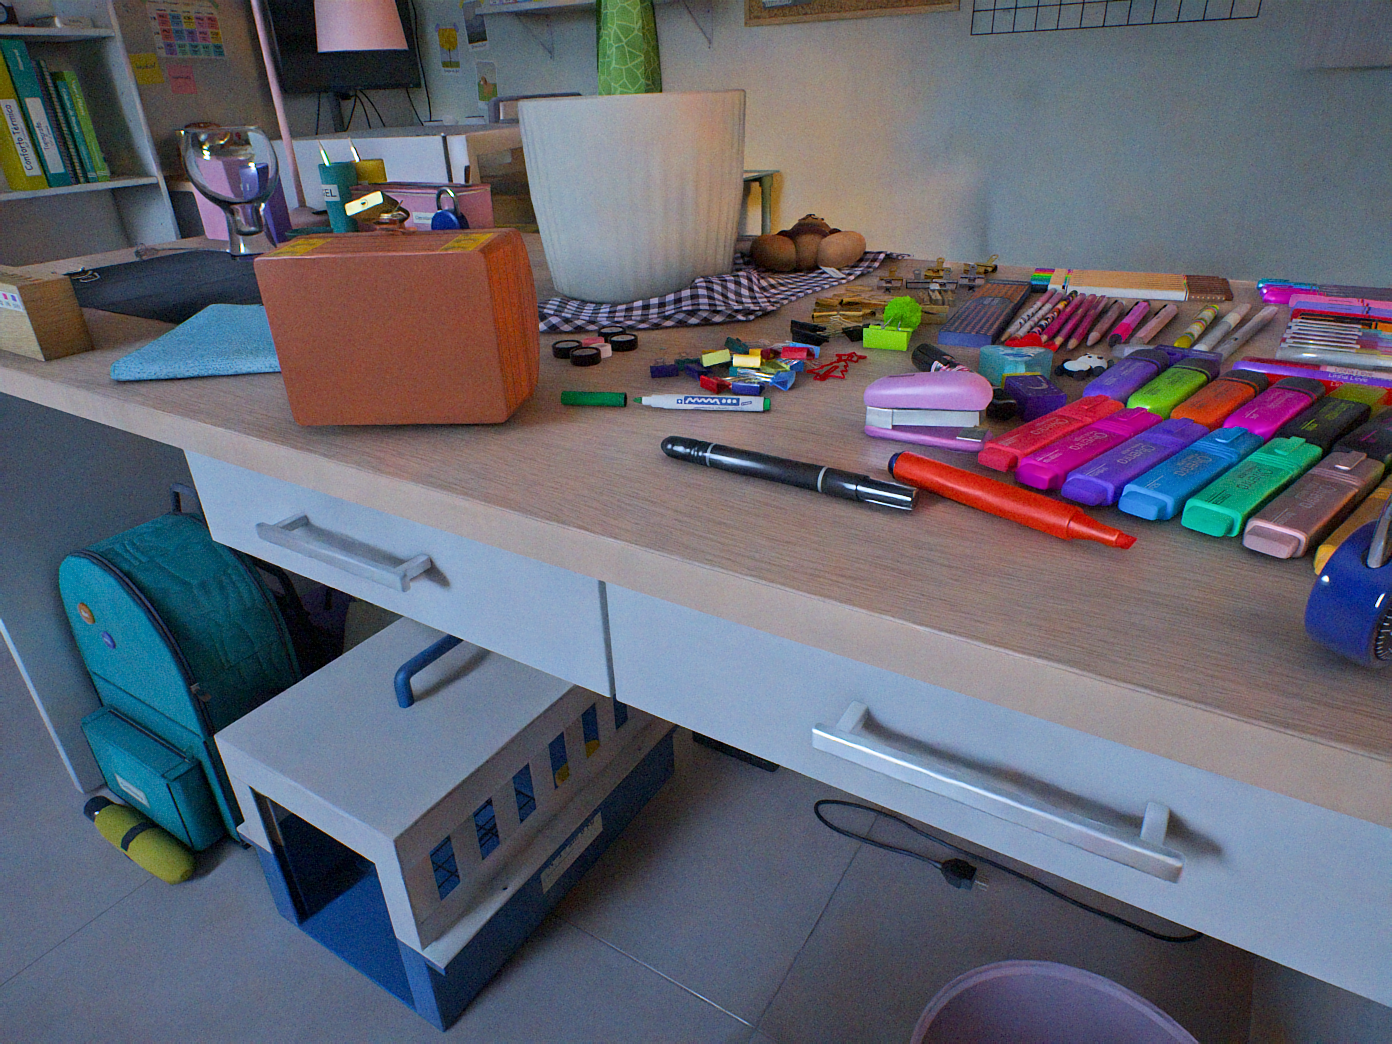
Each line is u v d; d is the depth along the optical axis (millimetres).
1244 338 637
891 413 483
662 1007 983
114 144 2337
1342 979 338
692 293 753
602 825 1160
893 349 645
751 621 371
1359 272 1924
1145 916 1062
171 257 1157
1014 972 722
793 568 369
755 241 899
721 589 373
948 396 460
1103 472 411
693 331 717
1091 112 2074
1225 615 325
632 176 727
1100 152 2097
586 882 1141
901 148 2341
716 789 1280
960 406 459
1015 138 2184
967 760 394
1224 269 2057
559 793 1055
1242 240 2016
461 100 3080
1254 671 295
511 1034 962
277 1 2555
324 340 504
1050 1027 741
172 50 2505
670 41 2572
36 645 1211
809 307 774
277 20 2567
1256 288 763
